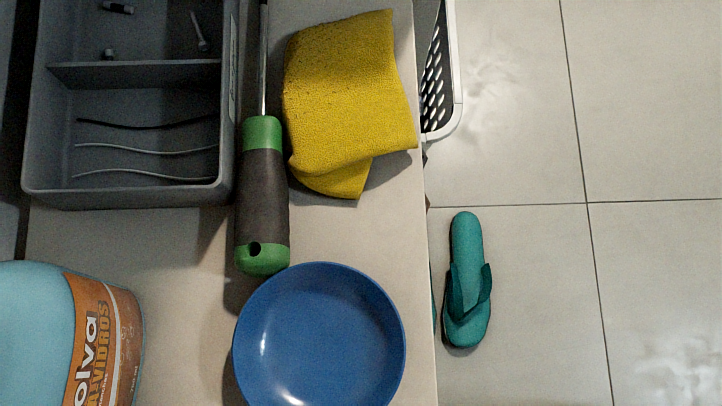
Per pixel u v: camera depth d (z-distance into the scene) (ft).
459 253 3.683
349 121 1.239
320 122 1.235
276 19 1.383
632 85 4.050
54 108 1.250
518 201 3.837
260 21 1.344
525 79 4.053
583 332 3.631
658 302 3.684
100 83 1.294
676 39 4.144
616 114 3.995
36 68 1.184
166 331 1.202
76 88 1.313
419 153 1.305
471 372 3.563
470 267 3.664
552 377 3.562
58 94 1.270
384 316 1.175
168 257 1.240
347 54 1.273
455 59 3.211
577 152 3.927
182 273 1.232
